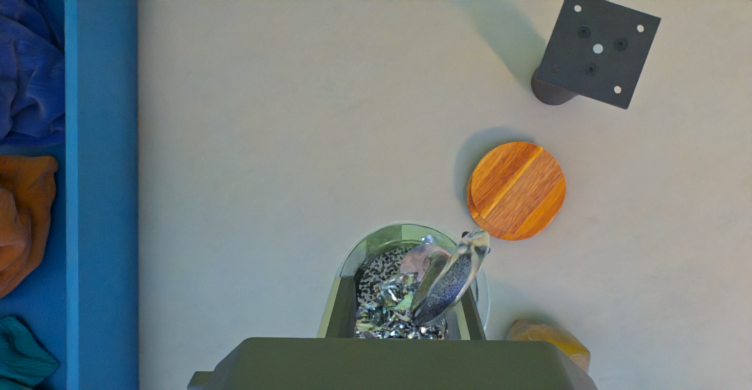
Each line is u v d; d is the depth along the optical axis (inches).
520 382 5.01
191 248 22.79
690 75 20.85
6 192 19.71
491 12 21.52
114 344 21.01
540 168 20.56
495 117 21.56
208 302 22.75
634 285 21.14
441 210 21.80
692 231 20.92
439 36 21.72
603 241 21.23
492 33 21.53
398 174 21.95
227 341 22.70
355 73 22.06
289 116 22.33
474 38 21.60
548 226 21.42
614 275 21.21
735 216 20.76
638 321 21.15
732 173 20.75
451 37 21.68
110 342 20.74
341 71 22.11
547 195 20.55
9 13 20.75
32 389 22.46
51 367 23.03
